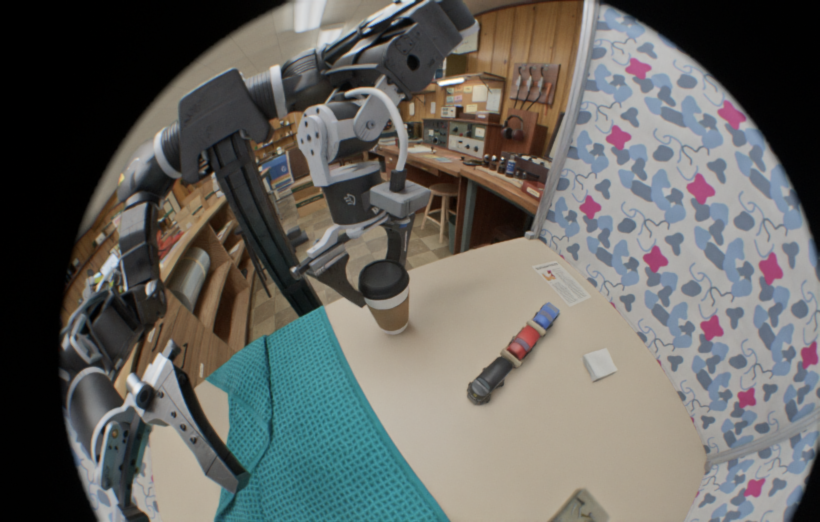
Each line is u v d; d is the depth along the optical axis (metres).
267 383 0.261
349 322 0.336
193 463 0.178
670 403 0.277
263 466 0.210
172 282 0.483
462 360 0.310
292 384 0.275
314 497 0.202
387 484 0.222
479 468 0.239
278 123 2.059
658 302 0.282
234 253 1.202
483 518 0.207
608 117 0.148
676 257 0.208
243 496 0.172
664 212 0.187
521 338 0.275
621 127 0.145
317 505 0.197
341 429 0.251
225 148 0.096
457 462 0.242
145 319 0.078
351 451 0.238
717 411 0.188
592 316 0.368
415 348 0.316
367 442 0.245
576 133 0.226
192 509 0.131
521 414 0.273
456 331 0.334
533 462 0.242
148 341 0.266
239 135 0.097
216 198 0.815
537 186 0.712
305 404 0.262
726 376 0.164
